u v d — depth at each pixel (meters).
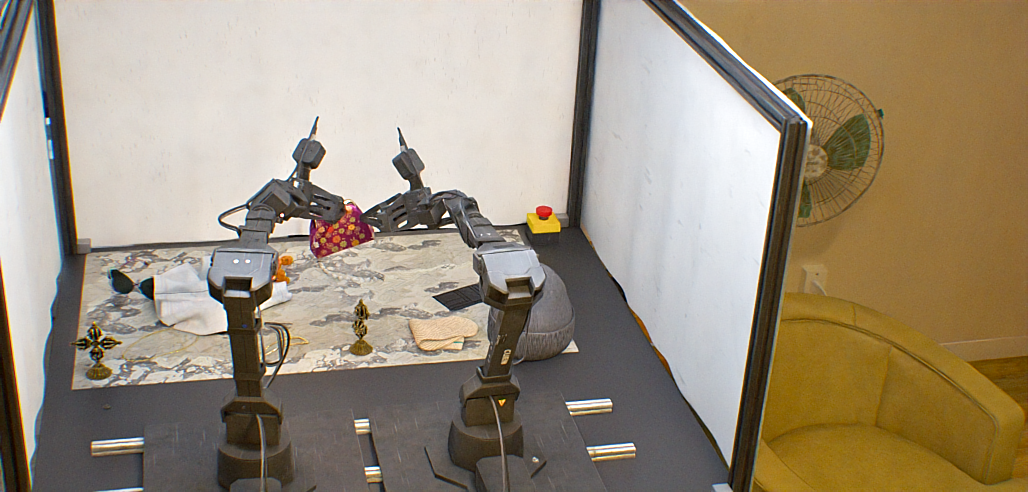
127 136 3.052
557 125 3.274
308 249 3.190
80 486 2.352
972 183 4.308
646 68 2.839
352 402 2.629
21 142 2.533
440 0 3.074
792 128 2.083
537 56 3.186
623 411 2.649
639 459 2.509
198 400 2.608
